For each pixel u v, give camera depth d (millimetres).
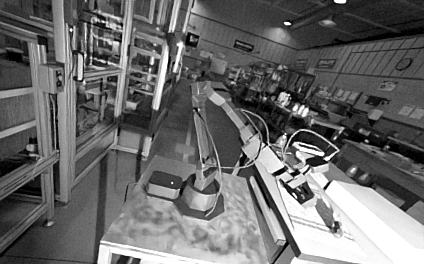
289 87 6126
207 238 541
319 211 729
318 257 532
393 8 8361
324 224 663
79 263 1065
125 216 530
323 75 8208
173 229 536
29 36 758
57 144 1979
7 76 768
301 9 10149
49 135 959
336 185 850
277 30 10497
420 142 4354
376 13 9102
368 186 2858
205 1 9811
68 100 1042
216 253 506
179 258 469
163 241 494
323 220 683
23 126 874
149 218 547
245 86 7596
